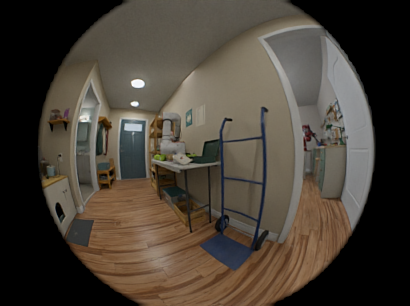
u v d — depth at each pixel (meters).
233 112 0.964
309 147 2.436
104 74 0.950
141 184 2.354
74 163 0.568
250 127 0.829
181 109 1.878
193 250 0.580
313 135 1.433
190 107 1.610
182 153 0.994
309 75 1.040
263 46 0.570
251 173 0.820
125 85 1.580
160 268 0.326
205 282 0.249
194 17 0.491
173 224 0.951
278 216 0.580
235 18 0.477
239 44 0.790
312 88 1.389
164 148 0.932
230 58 0.929
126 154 2.715
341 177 0.532
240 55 0.816
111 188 1.667
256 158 0.788
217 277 0.292
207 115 1.274
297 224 0.606
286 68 1.180
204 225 0.962
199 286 0.211
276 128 0.651
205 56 1.255
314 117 2.183
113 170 2.370
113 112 2.376
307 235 0.379
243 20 0.485
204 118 1.319
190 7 0.317
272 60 0.555
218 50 1.071
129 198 1.429
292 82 1.526
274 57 0.534
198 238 0.744
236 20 0.508
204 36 0.836
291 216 0.486
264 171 0.535
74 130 0.560
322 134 1.982
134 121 2.908
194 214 0.996
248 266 0.349
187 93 1.715
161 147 0.923
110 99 1.861
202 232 0.838
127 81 1.478
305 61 0.760
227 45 0.933
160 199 1.598
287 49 0.730
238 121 0.923
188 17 0.481
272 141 0.681
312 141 2.333
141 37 0.615
